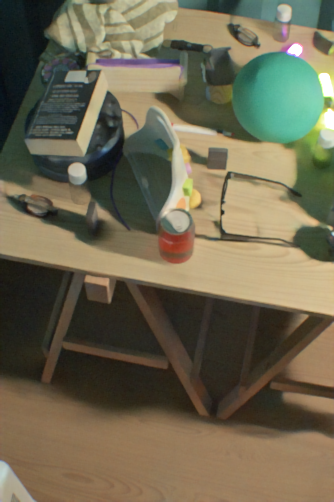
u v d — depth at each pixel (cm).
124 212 144.9
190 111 157.5
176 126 153.7
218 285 136.5
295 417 199.4
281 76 138.6
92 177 147.9
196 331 213.2
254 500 188.1
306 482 190.0
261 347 210.2
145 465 193.7
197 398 190.7
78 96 141.1
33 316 216.5
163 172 147.2
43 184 148.6
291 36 169.0
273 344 210.6
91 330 214.0
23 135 155.2
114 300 218.7
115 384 205.5
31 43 199.9
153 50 163.1
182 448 195.9
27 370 208.0
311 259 138.8
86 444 196.9
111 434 198.2
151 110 135.9
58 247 141.2
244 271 137.8
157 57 165.9
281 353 161.7
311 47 167.2
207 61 151.1
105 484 191.2
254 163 150.2
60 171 146.0
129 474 192.5
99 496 189.6
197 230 142.5
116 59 159.4
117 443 196.9
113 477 192.2
